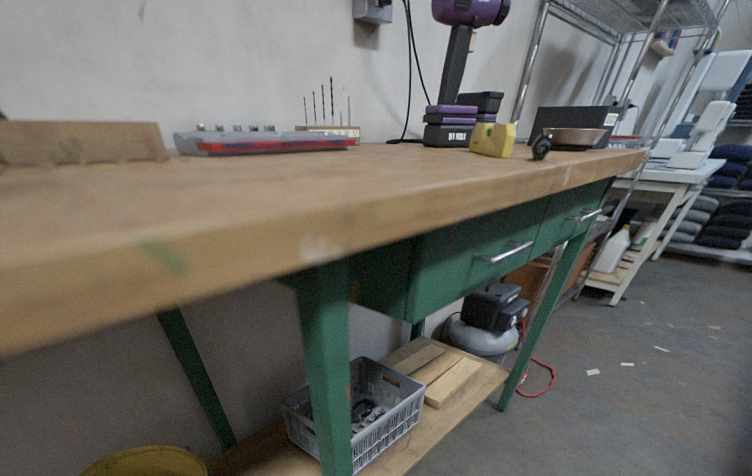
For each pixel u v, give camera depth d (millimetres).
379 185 301
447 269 475
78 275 156
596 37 1536
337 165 433
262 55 658
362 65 813
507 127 541
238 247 204
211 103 639
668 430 1431
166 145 622
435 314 1777
